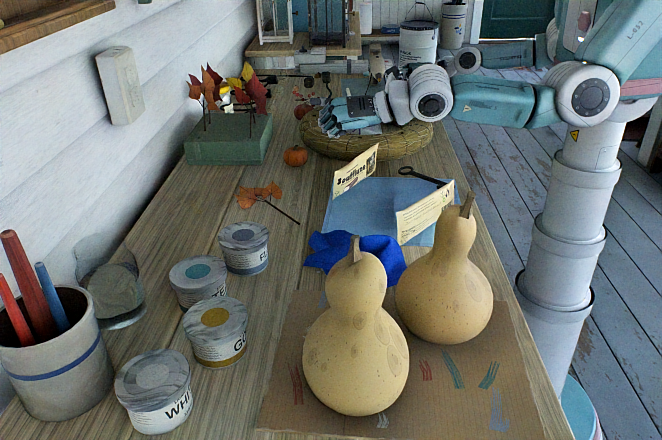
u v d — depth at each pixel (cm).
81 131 77.5
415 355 61.3
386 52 511.7
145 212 93.3
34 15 60.3
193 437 52.8
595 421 123.2
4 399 60.5
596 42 65.3
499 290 72.0
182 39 124.2
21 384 51.3
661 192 250.8
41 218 68.6
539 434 51.8
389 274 75.1
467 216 54.3
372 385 49.5
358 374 49.3
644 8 62.4
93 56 83.5
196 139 108.8
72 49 75.1
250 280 75.3
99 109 83.3
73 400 53.6
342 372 49.6
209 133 111.6
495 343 62.7
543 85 68.2
